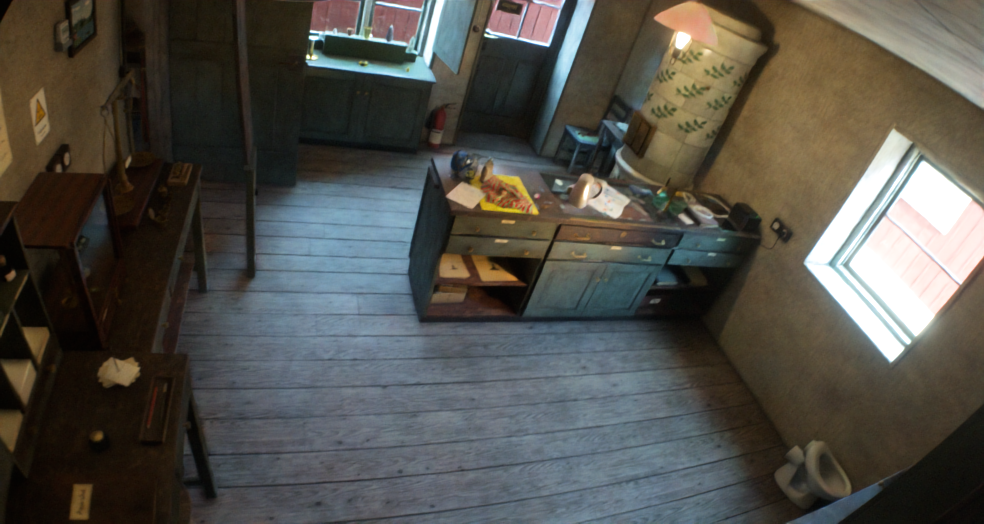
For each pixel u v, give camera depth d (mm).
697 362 3725
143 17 3547
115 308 1611
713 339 4003
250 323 2838
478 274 3213
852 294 3130
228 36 3056
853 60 2841
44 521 976
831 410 2991
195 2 2844
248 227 2862
